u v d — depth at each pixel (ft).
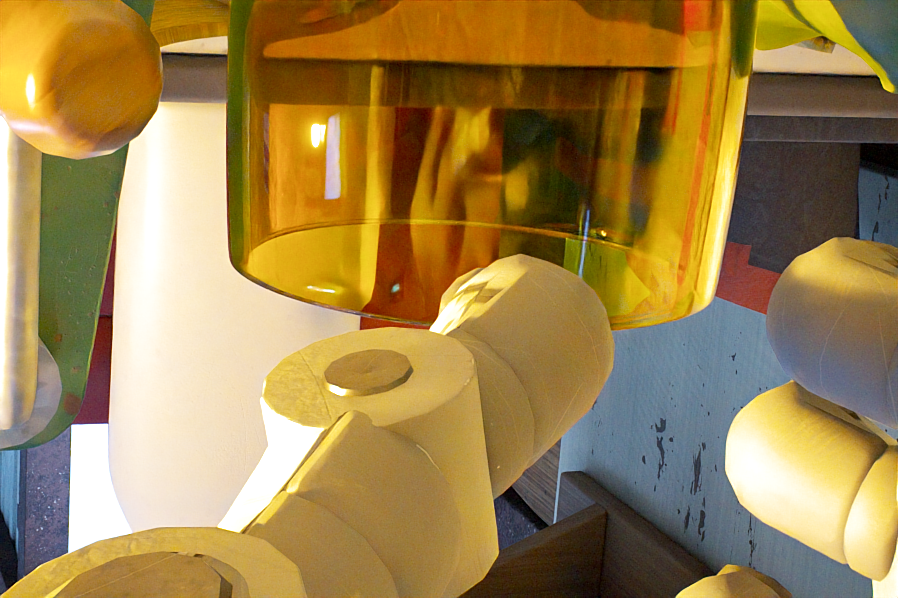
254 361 2.096
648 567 3.675
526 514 4.557
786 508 0.551
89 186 1.038
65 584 0.381
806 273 0.506
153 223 2.051
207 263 2.054
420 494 0.435
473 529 0.470
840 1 1.040
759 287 2.686
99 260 1.051
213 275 2.059
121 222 2.101
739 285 2.685
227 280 2.063
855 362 0.489
